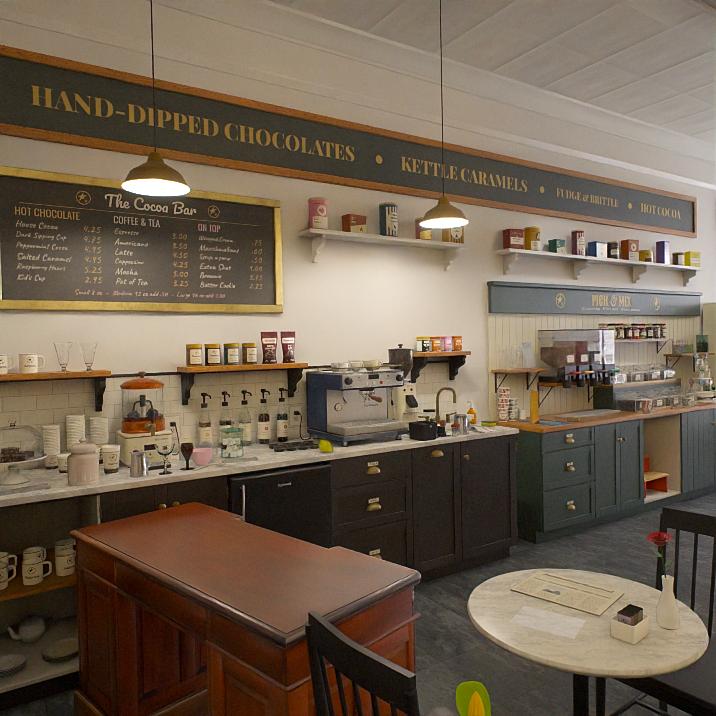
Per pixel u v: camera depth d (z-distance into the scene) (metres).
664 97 5.270
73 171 3.182
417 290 4.461
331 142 4.026
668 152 6.285
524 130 5.082
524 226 5.090
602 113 5.515
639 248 6.011
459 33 4.097
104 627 2.313
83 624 2.445
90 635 2.407
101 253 3.244
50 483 2.741
